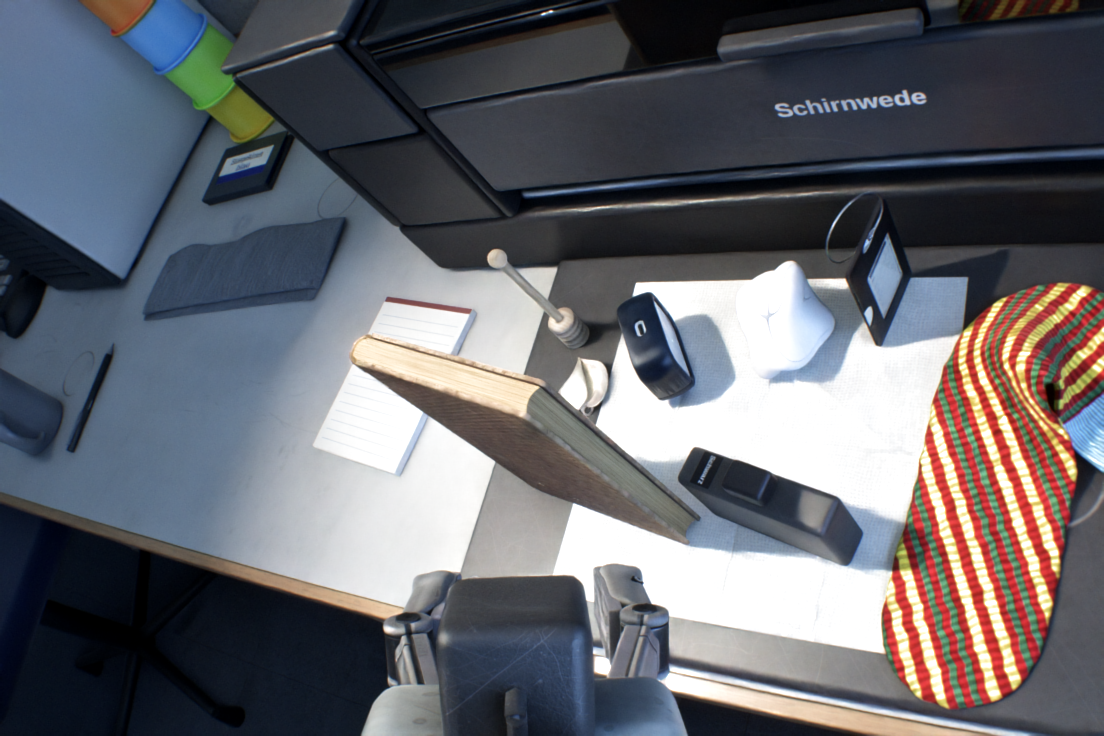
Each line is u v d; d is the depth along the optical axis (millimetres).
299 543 723
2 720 1314
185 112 1143
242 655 1739
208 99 1036
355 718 1531
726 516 509
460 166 613
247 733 1640
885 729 443
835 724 458
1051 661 401
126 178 1078
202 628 1833
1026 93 401
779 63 437
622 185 608
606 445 443
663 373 546
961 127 438
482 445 523
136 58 1076
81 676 1978
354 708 1542
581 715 130
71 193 1018
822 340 532
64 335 1129
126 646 1732
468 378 418
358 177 664
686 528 530
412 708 147
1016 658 406
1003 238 509
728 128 497
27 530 1426
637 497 478
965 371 481
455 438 688
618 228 631
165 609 1773
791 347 517
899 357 514
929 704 422
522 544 591
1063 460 429
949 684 417
